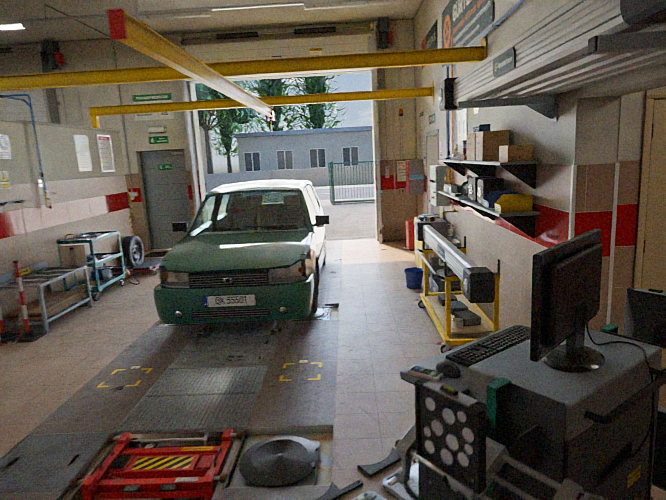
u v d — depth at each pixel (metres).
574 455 1.286
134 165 9.898
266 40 9.356
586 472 1.347
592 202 3.049
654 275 3.429
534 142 3.622
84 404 3.725
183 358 4.509
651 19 1.226
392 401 3.524
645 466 1.606
